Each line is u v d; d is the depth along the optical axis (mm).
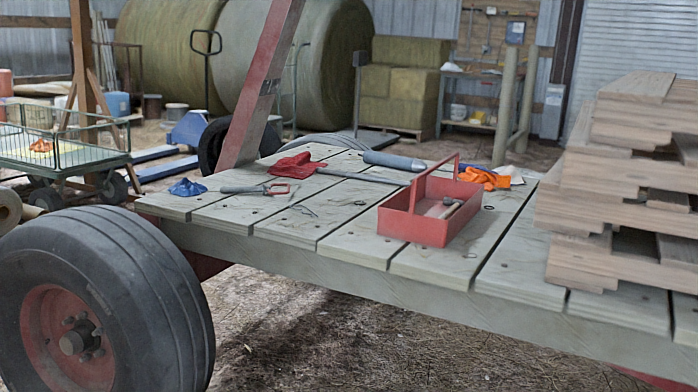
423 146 6996
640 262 1416
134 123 7127
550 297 1451
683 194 1484
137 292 1634
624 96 1350
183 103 8029
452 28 7902
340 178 2373
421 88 7041
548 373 2548
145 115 7567
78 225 1715
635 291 1501
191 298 1764
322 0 6922
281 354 2569
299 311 2949
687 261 1381
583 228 1498
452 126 8216
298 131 7438
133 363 1640
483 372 2526
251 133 2412
